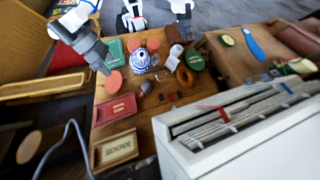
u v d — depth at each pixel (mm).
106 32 1559
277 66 522
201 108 252
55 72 781
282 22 855
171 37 702
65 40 312
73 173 516
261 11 2203
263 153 135
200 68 587
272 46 675
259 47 656
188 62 608
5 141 700
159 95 515
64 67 793
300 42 626
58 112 912
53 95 951
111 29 1606
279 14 2166
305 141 146
